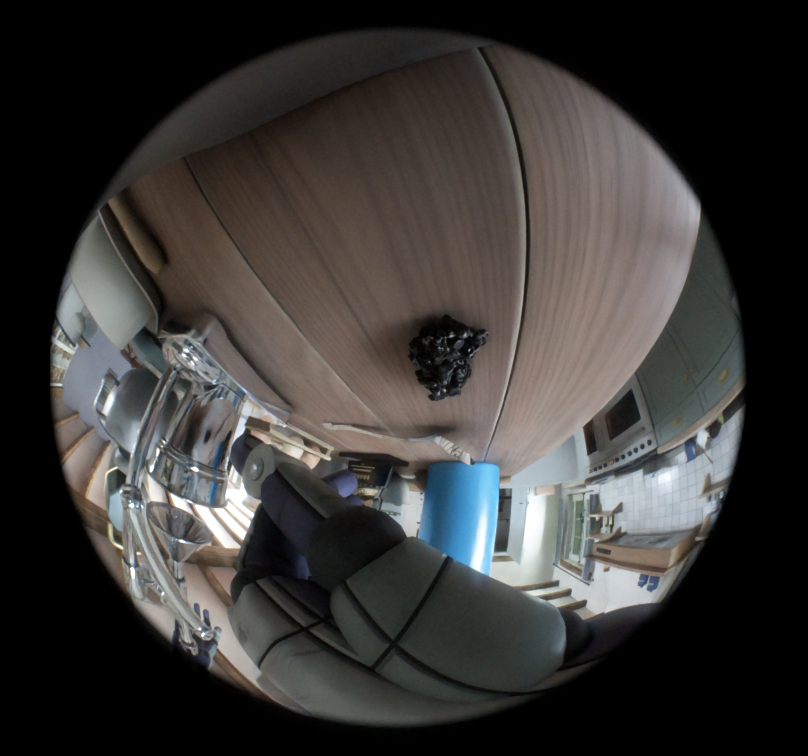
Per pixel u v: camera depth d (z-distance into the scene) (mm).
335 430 280
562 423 156
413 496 3595
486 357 102
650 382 566
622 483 1023
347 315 94
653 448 463
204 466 103
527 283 63
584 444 1428
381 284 77
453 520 270
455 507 282
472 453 166
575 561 1343
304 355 129
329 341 113
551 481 1088
